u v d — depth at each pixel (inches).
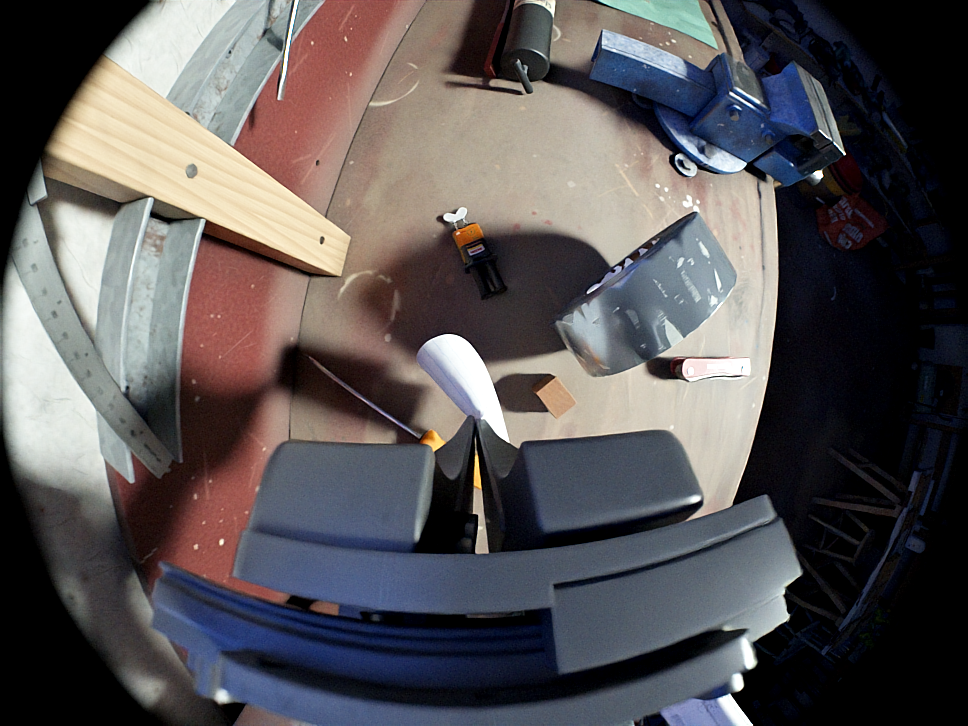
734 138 9.59
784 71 6.08
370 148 11.38
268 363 10.02
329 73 7.73
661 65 8.13
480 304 11.77
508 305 11.77
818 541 48.32
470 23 10.93
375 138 11.35
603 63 8.96
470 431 4.42
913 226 28.57
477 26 10.95
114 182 2.05
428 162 11.45
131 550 3.60
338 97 9.00
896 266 40.60
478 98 11.27
